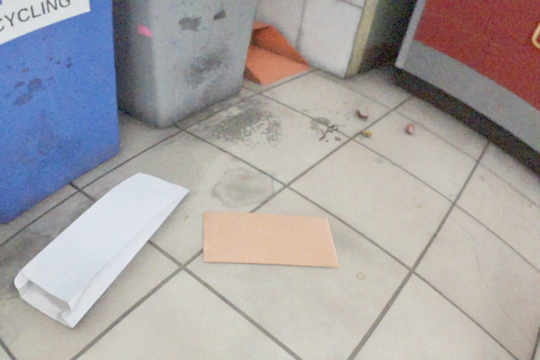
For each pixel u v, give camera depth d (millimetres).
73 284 518
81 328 541
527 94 664
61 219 646
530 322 560
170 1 514
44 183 643
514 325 556
